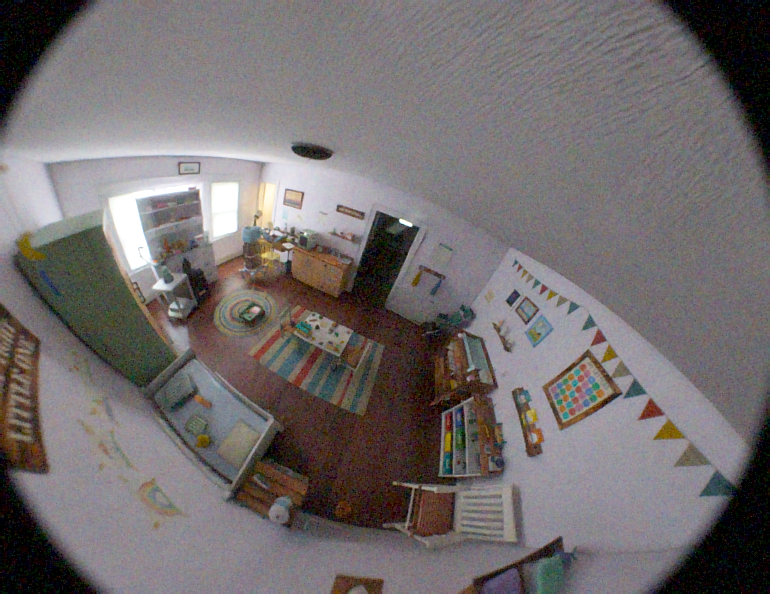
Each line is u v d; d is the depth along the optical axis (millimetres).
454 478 1153
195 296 1827
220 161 1728
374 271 5336
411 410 1994
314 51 86
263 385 1590
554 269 1254
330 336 2123
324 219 3176
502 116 144
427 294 3475
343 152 960
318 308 3129
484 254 2731
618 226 117
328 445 1311
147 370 567
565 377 790
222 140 647
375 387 2175
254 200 3171
